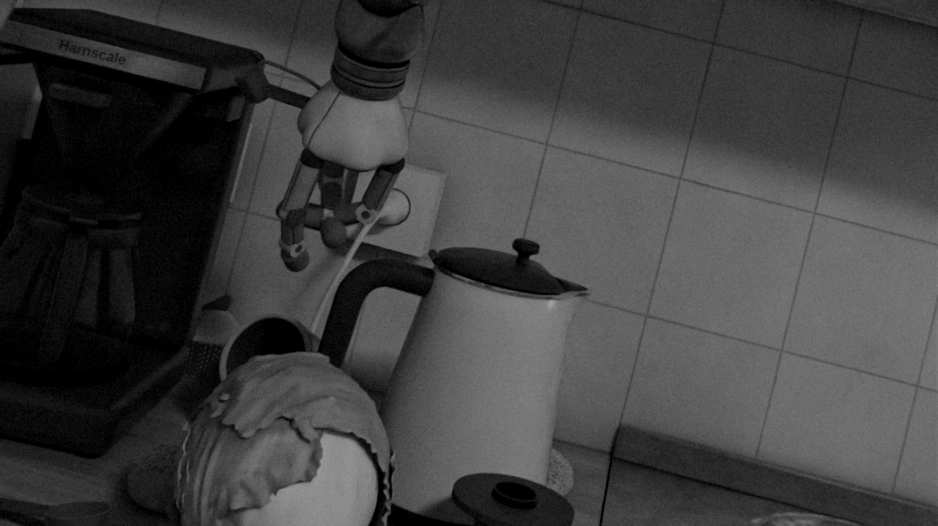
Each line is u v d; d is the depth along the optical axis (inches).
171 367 43.91
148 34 41.88
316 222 40.06
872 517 50.70
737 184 52.03
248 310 52.04
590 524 43.43
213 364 48.30
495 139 52.27
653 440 50.98
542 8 52.54
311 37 52.61
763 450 51.44
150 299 44.53
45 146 44.29
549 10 52.53
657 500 47.47
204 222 44.75
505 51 52.46
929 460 51.33
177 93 40.39
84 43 38.62
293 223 38.40
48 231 39.36
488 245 52.05
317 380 32.35
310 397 31.65
